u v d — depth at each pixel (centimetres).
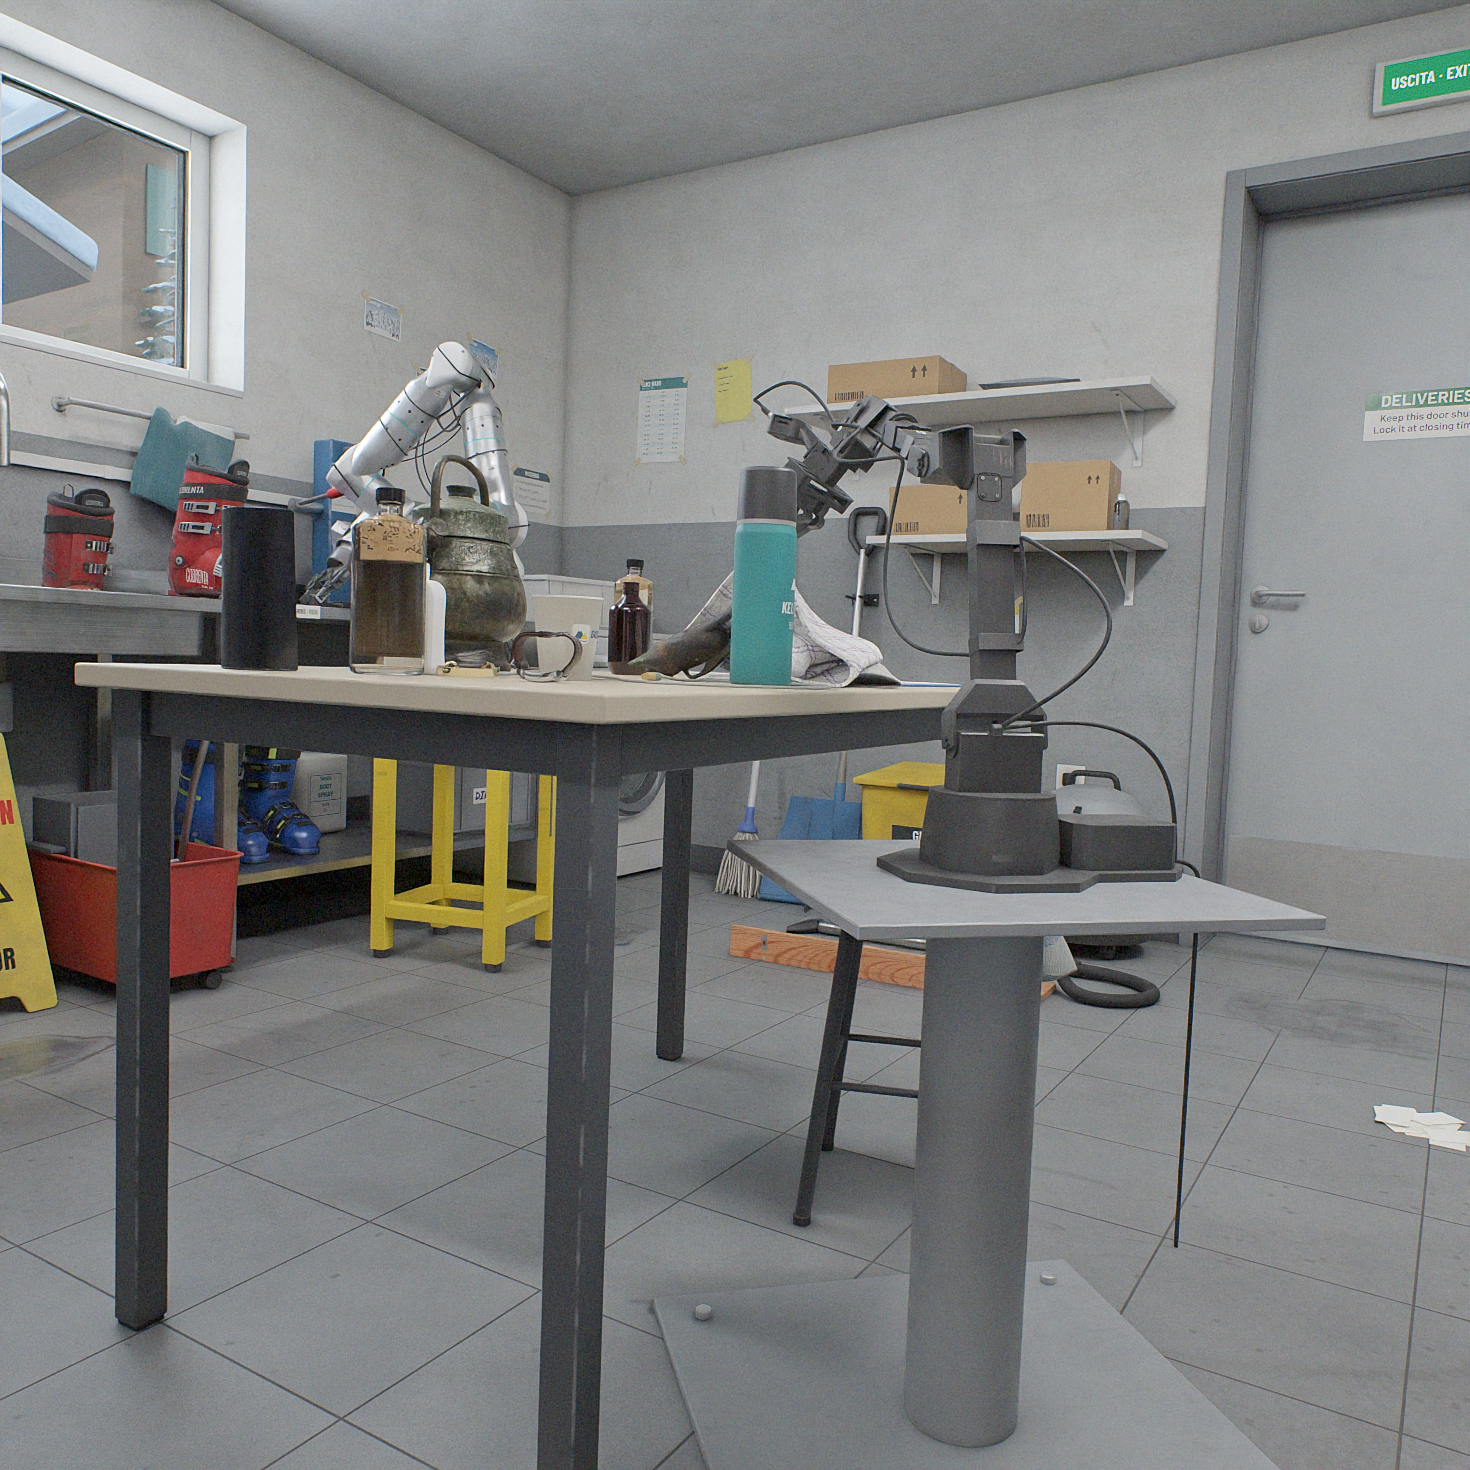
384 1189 170.5
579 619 130.3
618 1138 191.7
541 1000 265.8
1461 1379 133.9
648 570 438.8
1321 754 346.4
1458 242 324.4
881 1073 226.9
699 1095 211.8
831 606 400.2
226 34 327.0
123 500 311.0
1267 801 354.4
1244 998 289.9
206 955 259.5
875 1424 120.1
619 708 96.4
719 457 421.2
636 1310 141.6
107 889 245.7
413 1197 168.4
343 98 360.9
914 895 106.1
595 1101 102.3
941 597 379.8
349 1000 260.3
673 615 433.7
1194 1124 207.1
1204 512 337.9
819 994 279.2
